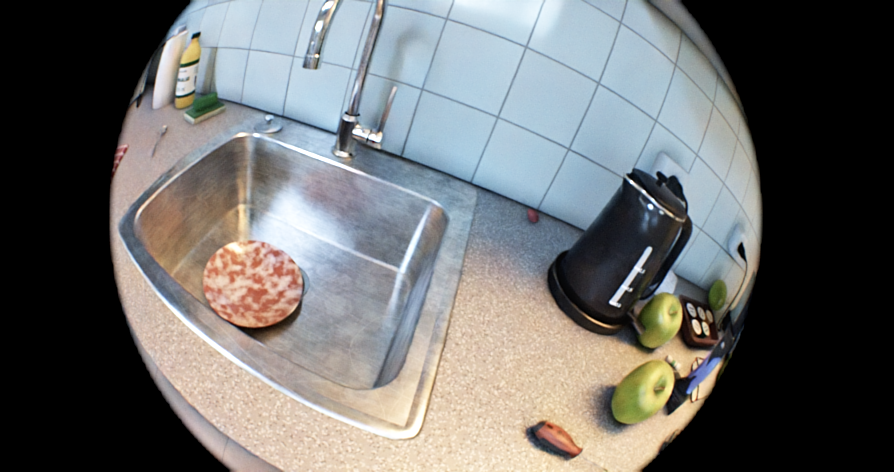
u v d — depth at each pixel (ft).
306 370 0.915
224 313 1.416
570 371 1.218
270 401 0.773
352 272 2.067
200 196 1.659
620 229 1.310
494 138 2.056
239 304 1.543
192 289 1.463
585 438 0.926
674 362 1.316
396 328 1.831
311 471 0.620
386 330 1.803
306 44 1.918
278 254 1.897
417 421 0.888
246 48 1.972
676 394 1.019
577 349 1.333
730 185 1.683
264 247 1.893
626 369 1.279
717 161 1.651
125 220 0.915
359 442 0.775
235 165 1.966
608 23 1.467
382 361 1.629
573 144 1.956
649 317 1.366
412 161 2.254
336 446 0.736
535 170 2.107
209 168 1.681
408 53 1.866
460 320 1.308
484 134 2.056
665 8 1.086
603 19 1.463
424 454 0.799
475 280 1.523
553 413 1.025
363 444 0.774
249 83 2.139
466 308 1.370
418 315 1.267
